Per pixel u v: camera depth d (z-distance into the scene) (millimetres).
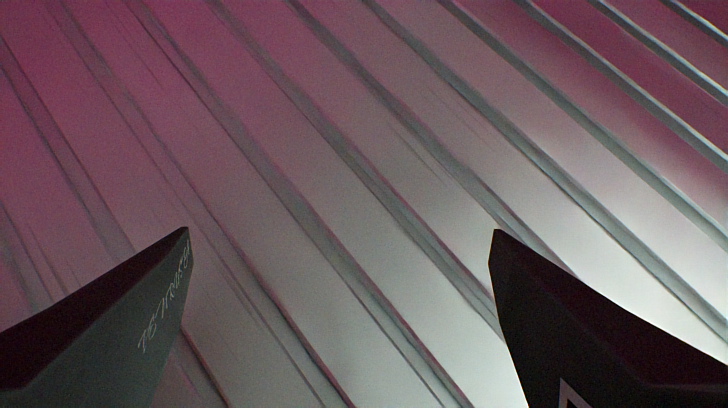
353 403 226
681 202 285
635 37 346
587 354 87
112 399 92
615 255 264
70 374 80
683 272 261
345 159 299
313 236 276
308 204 271
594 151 293
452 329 243
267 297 259
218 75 309
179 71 310
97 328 86
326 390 240
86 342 83
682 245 268
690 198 281
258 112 297
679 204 286
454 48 326
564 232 269
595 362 85
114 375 92
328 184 277
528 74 326
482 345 240
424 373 245
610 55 328
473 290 261
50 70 306
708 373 76
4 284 245
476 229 268
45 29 320
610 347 82
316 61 317
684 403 67
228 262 267
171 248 111
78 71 306
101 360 88
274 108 299
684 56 330
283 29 328
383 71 315
